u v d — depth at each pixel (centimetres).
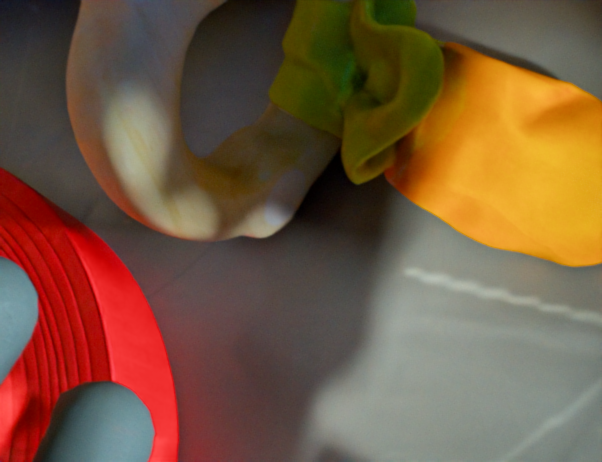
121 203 12.9
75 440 11.0
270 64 18.2
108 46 11.1
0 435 14.0
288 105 15.6
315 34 15.0
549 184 13.0
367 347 14.7
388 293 14.9
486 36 16.3
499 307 14.0
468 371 13.7
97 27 11.2
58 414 11.4
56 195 19.1
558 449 12.6
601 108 13.0
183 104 18.7
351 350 14.8
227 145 15.3
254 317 15.8
